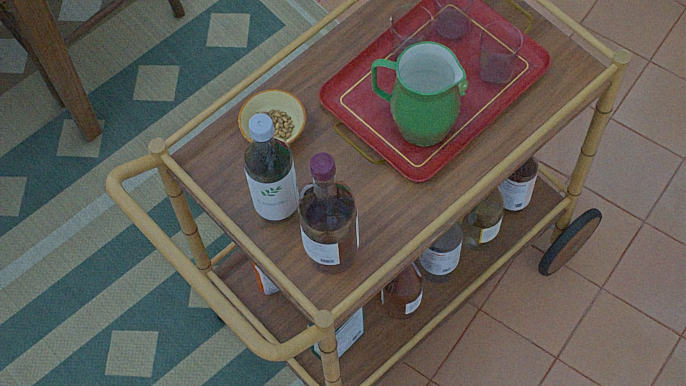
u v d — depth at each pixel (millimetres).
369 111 1787
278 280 1615
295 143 1769
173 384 2356
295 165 1751
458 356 2363
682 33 2714
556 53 1827
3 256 2508
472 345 2373
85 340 2409
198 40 2756
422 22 1861
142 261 2489
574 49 1829
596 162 2562
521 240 2167
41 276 2482
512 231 2229
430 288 2180
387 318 2155
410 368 2355
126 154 2616
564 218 2283
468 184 1724
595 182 2538
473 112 1778
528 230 2229
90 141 2633
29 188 2584
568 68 1813
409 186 1726
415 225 1695
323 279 1661
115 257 2496
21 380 2373
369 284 1603
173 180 1796
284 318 2164
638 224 2487
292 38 2748
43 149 2631
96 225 2534
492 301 2417
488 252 2210
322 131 1777
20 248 2515
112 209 2551
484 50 1831
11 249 2515
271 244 1690
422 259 2116
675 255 2449
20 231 2535
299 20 2772
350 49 1846
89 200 2564
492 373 2343
